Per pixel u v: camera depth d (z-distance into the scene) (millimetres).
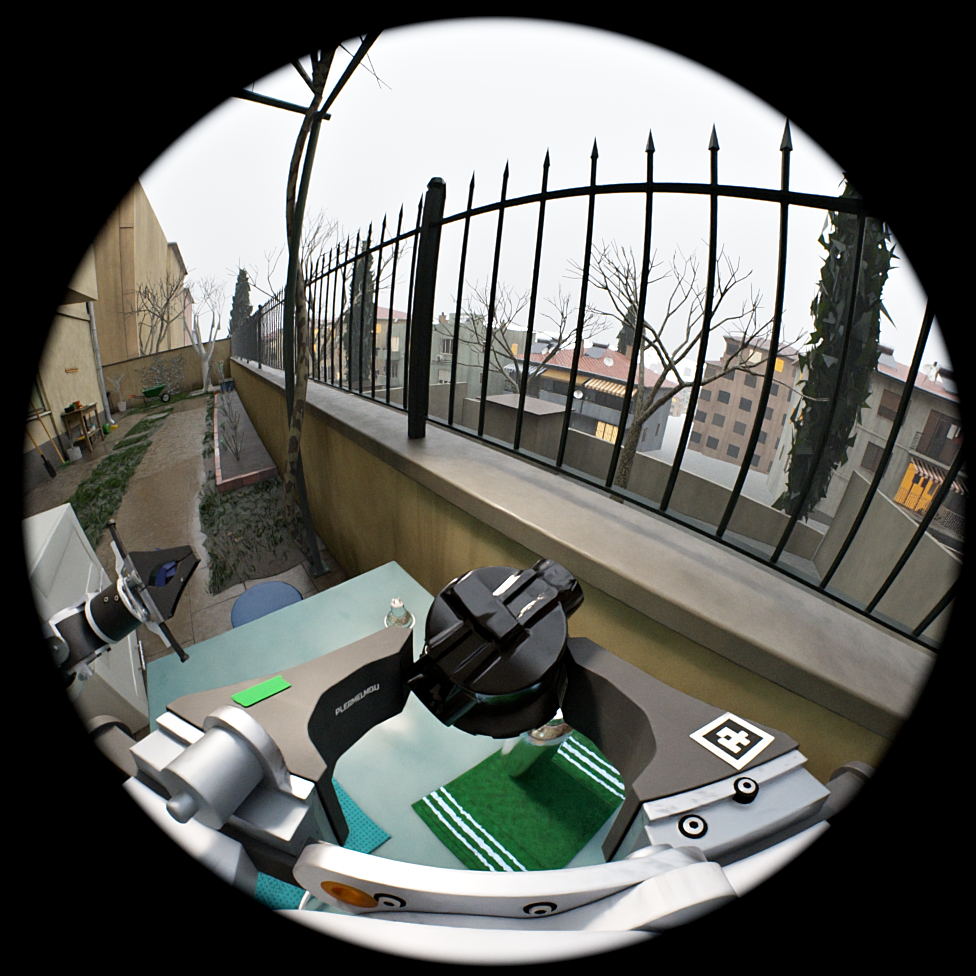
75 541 600
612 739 71
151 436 3548
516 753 305
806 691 275
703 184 276
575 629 620
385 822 260
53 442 1908
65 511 568
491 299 651
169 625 1031
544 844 248
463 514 769
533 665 85
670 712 59
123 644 704
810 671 273
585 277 494
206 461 2838
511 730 104
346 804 269
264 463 2775
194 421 4343
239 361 5082
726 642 378
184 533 1703
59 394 2102
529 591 102
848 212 161
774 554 394
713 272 343
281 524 1957
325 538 1846
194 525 1814
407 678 87
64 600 420
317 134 682
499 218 560
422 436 992
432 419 899
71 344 2321
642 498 564
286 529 1995
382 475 1017
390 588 697
